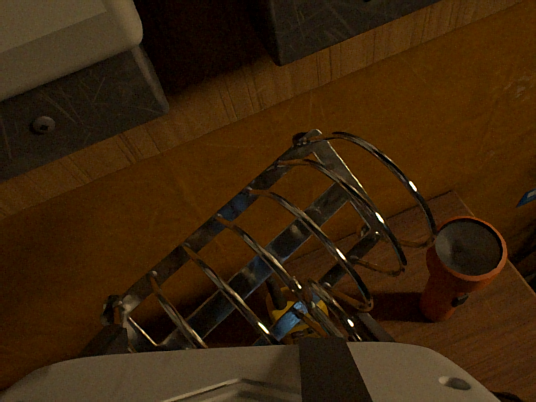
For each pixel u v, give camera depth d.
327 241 0.179
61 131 0.217
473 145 0.524
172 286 0.517
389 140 0.446
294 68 0.299
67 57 0.176
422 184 0.555
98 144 0.287
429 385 0.084
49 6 0.158
